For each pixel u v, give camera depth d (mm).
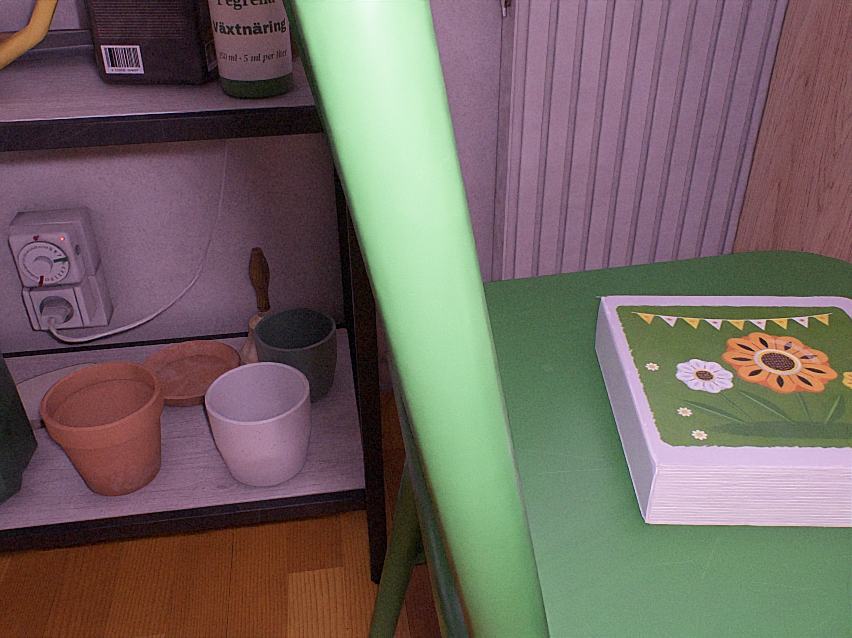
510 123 930
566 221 1010
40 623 871
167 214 1028
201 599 897
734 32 911
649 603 350
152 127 601
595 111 937
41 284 958
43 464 886
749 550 375
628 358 443
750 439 384
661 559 371
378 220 147
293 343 1017
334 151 146
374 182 141
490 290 589
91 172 984
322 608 885
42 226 956
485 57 982
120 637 855
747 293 582
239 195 1029
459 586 223
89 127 594
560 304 571
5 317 1071
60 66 733
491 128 1033
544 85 911
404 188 142
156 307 1097
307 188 1038
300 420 822
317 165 1024
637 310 488
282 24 620
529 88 909
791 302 494
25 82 687
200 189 1017
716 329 468
